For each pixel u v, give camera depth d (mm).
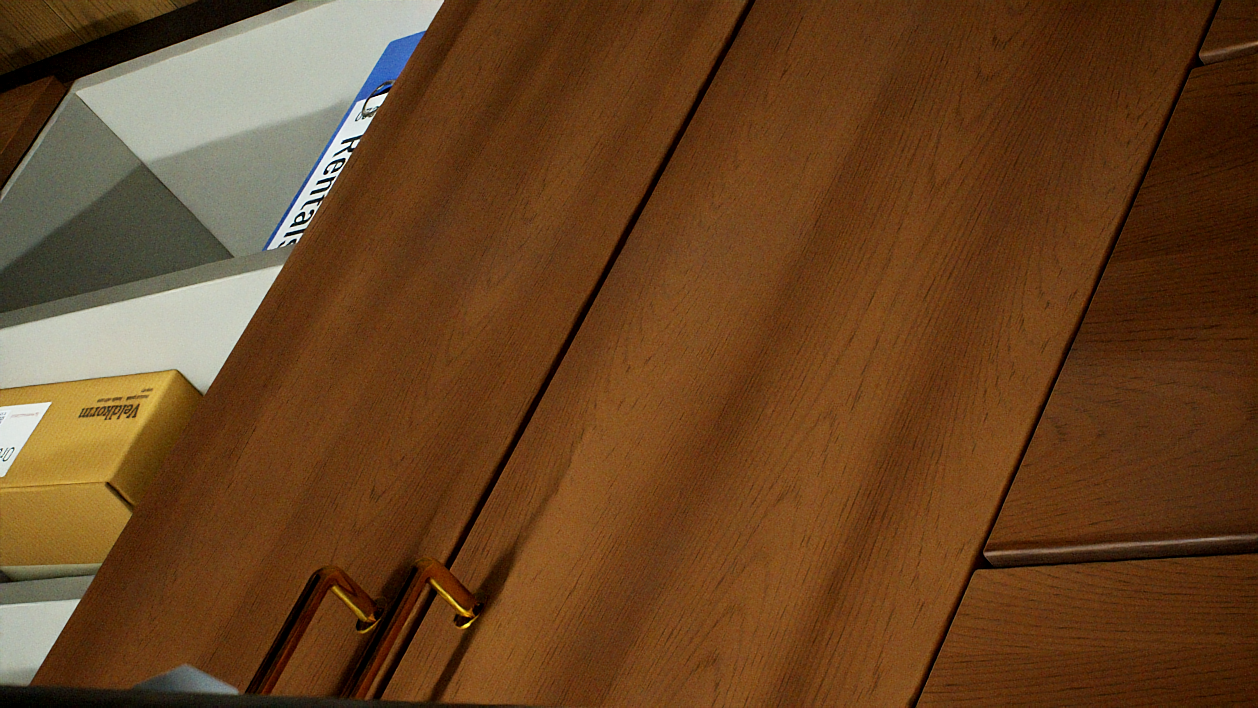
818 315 1263
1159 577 995
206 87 2210
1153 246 1124
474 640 1285
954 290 1201
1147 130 1180
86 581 1678
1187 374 1057
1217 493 1002
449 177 1639
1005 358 1144
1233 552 989
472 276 1533
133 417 1969
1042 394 1111
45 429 2051
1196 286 1088
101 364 2036
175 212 2371
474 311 1503
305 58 2108
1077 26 1271
